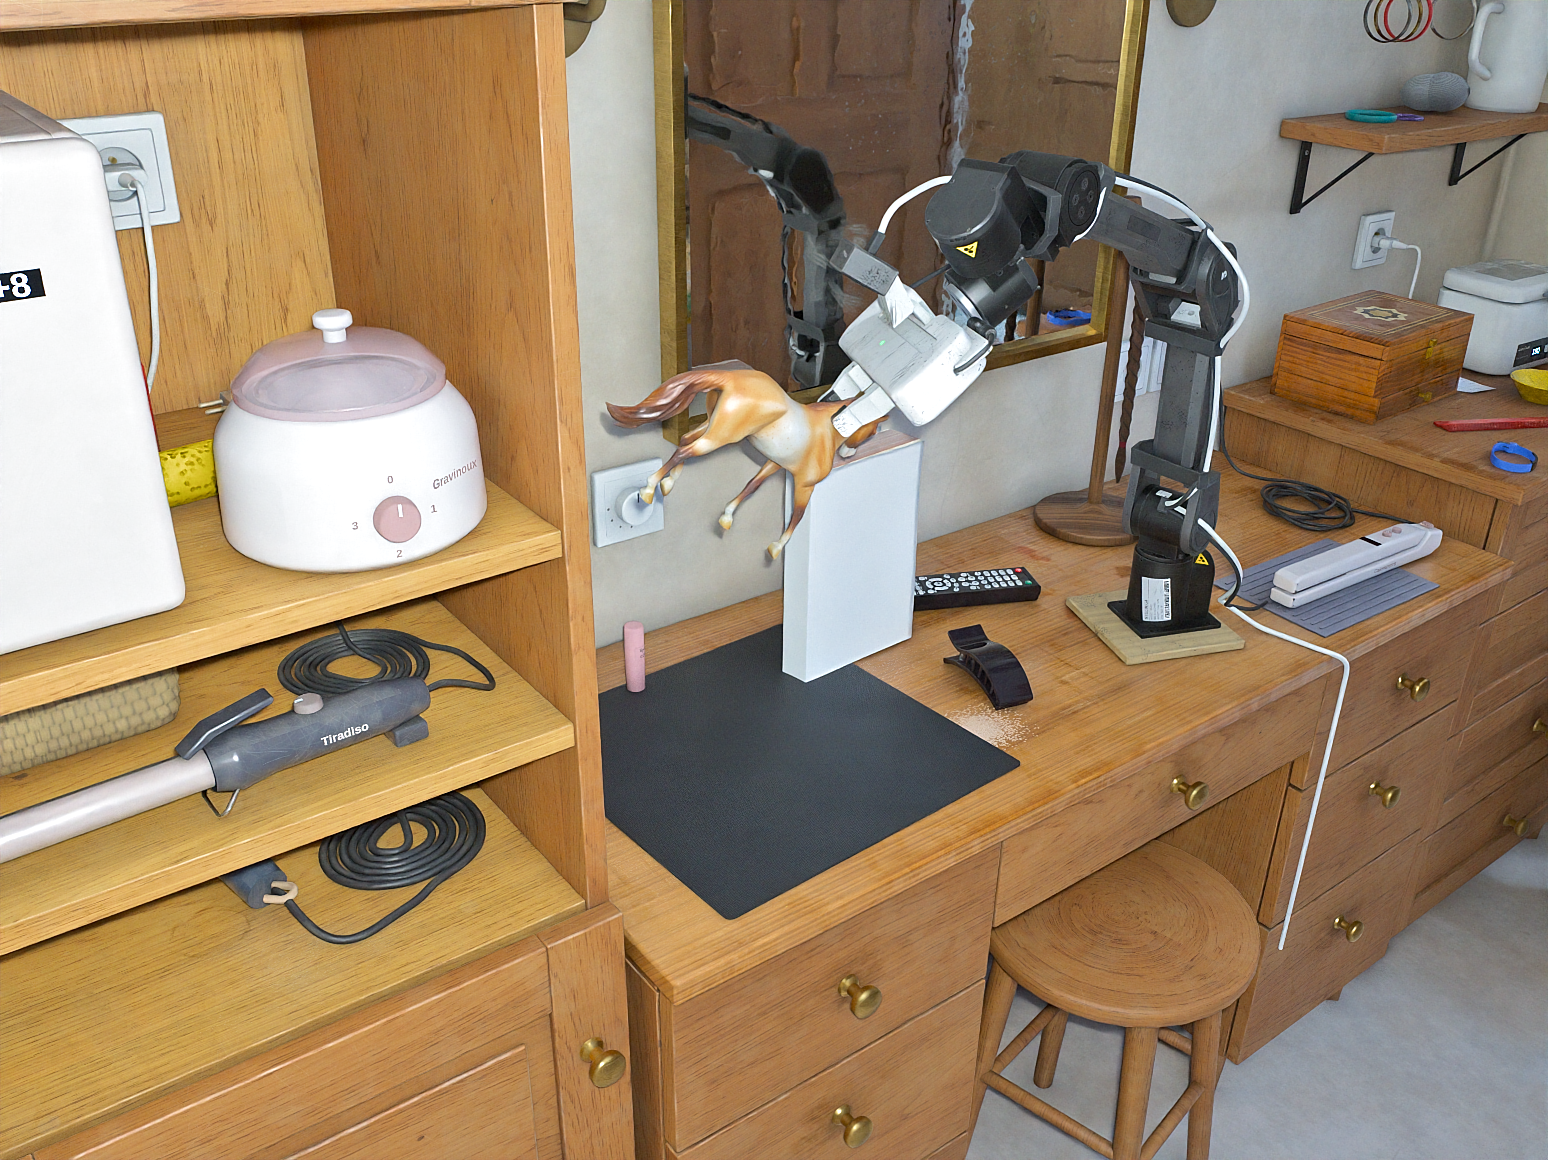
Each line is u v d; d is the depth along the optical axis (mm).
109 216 669
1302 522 1780
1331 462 1895
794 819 1192
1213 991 1444
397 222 984
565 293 826
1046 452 1803
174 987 943
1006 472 1768
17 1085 861
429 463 830
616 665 1429
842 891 1110
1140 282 1311
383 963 970
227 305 1085
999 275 1039
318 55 1026
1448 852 2060
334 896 1033
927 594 1538
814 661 1396
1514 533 1739
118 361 694
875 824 1187
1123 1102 1500
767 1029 1134
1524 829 2124
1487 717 1926
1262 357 2030
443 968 974
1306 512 1776
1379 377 1832
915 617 1534
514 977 984
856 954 1171
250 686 1000
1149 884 1602
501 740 942
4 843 776
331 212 1091
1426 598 1594
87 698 898
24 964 959
